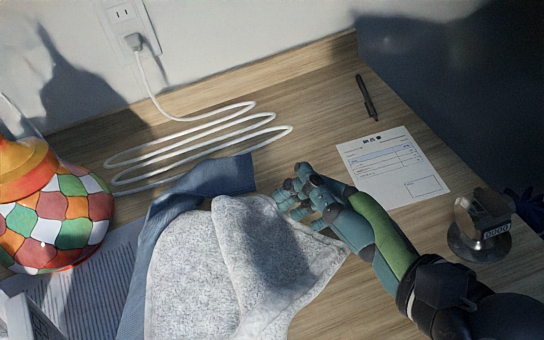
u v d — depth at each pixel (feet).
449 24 3.176
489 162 4.112
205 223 2.070
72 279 2.138
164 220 2.139
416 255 1.462
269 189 2.313
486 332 1.206
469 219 1.753
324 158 2.397
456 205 1.812
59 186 2.002
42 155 1.954
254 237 1.972
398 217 2.052
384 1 2.936
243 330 1.701
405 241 1.463
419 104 3.498
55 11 2.423
